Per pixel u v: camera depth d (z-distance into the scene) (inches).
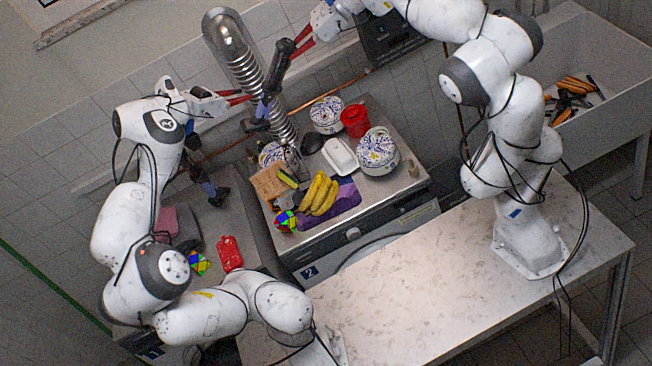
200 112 52.06
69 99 71.25
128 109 47.26
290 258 70.46
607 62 85.59
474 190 47.38
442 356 53.00
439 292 56.99
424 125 97.25
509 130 40.12
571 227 56.38
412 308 56.92
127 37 68.25
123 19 66.55
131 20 66.97
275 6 71.91
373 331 56.82
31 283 90.94
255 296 46.05
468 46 38.15
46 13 64.56
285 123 79.31
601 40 84.51
